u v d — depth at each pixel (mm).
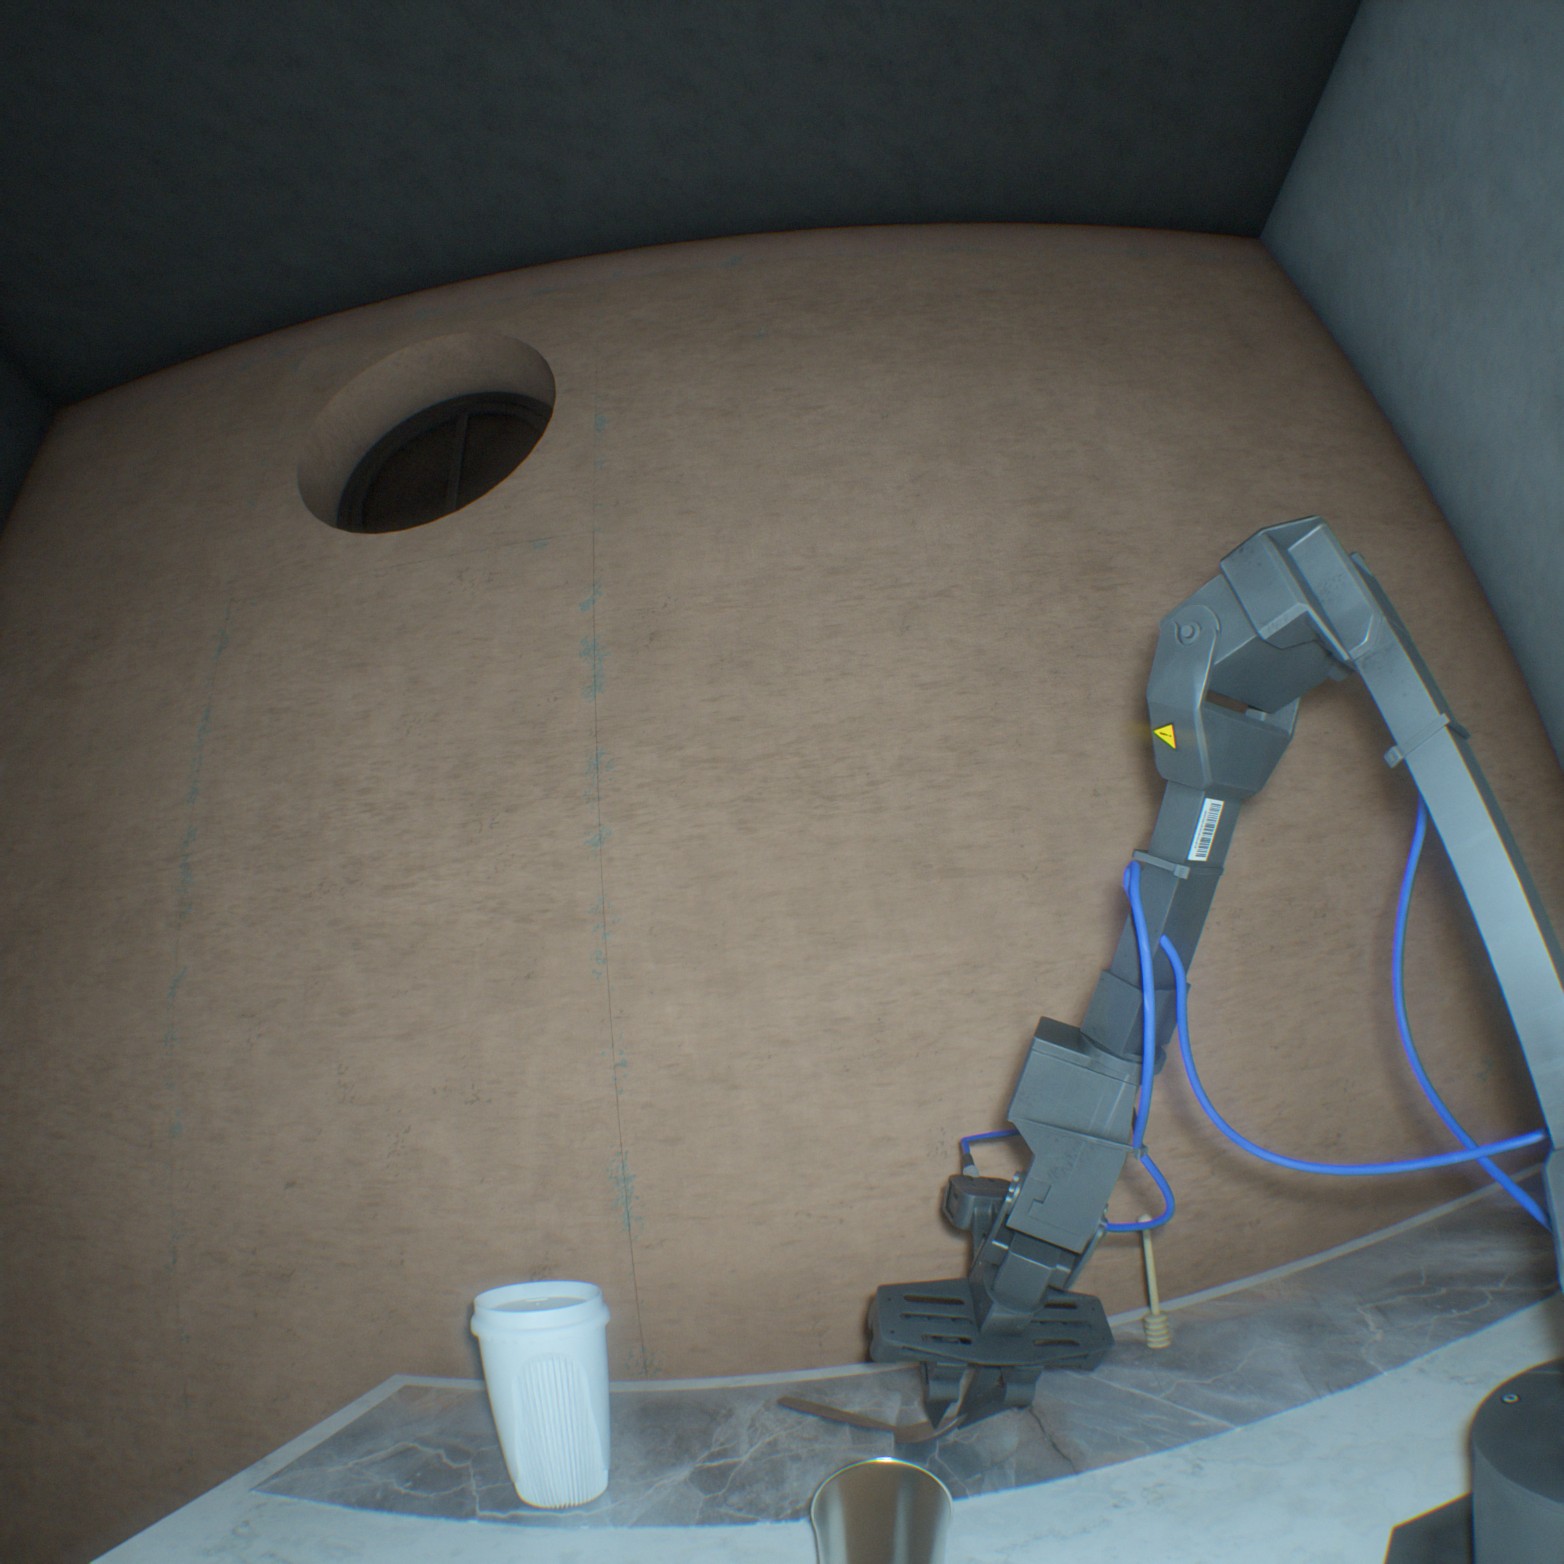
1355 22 801
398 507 1215
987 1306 401
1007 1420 435
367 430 1230
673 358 1104
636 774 863
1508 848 220
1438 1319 382
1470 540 927
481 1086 747
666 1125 730
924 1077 737
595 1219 697
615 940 798
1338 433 1029
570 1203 703
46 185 821
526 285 1202
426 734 892
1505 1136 658
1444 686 864
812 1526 339
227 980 791
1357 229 977
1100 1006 358
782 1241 685
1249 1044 726
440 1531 333
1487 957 735
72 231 907
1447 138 739
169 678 945
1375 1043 714
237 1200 700
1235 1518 265
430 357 1197
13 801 889
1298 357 1094
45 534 1082
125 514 1075
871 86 981
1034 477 995
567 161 1050
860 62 943
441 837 845
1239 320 1127
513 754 878
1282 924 769
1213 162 1087
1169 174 1119
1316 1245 643
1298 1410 344
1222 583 301
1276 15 819
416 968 793
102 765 901
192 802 874
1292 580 272
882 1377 552
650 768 865
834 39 906
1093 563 942
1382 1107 688
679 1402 538
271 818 862
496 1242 689
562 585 958
